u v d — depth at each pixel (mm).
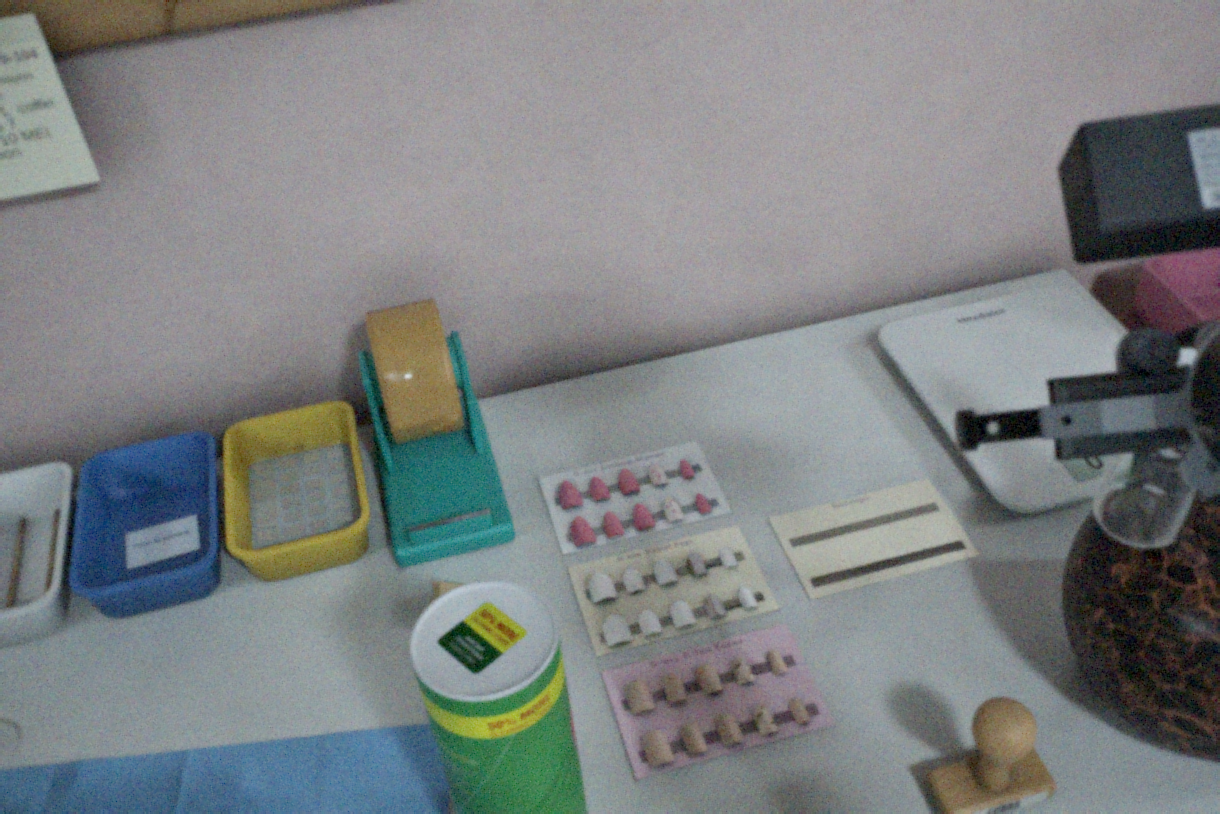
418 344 771
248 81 742
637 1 776
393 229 834
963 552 777
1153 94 934
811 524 805
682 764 673
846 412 890
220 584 804
